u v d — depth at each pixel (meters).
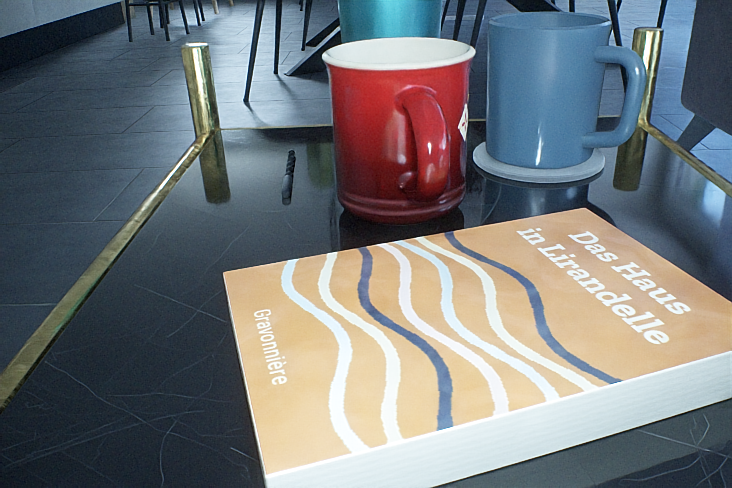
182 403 0.238
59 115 2.007
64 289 0.996
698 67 1.223
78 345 0.275
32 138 1.784
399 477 0.190
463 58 0.328
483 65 2.409
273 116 1.869
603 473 0.199
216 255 0.347
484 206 0.391
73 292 0.321
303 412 0.197
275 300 0.257
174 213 0.401
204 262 0.340
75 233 1.185
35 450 0.218
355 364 0.217
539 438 0.202
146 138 1.726
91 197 1.348
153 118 1.913
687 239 0.340
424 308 0.247
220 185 0.442
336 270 0.277
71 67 2.781
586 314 0.238
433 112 0.304
